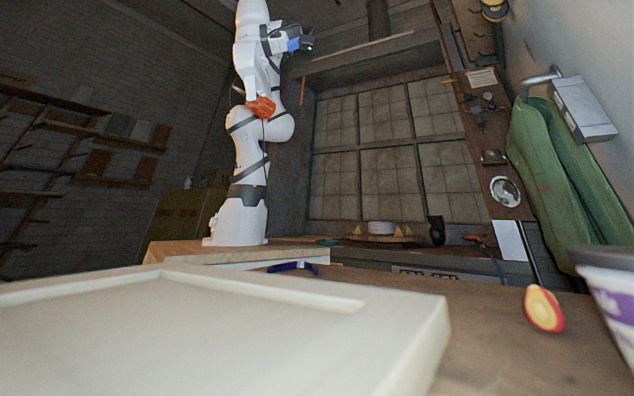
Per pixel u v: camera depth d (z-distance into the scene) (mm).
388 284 401
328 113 2533
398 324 146
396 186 1874
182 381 105
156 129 3309
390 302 183
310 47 611
